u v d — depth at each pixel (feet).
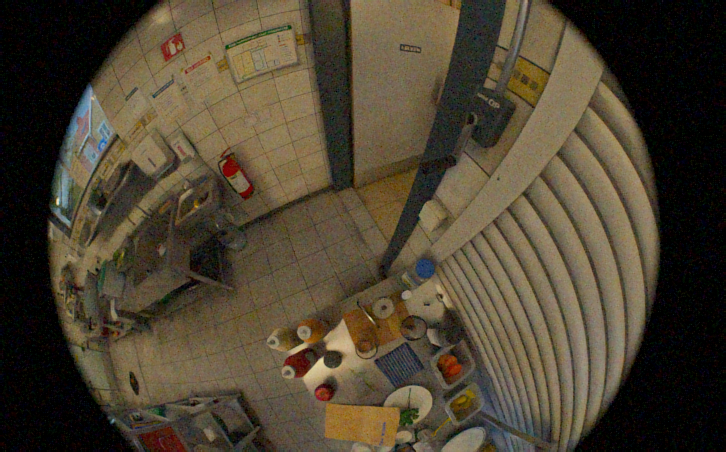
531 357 0.774
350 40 2.115
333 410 1.549
